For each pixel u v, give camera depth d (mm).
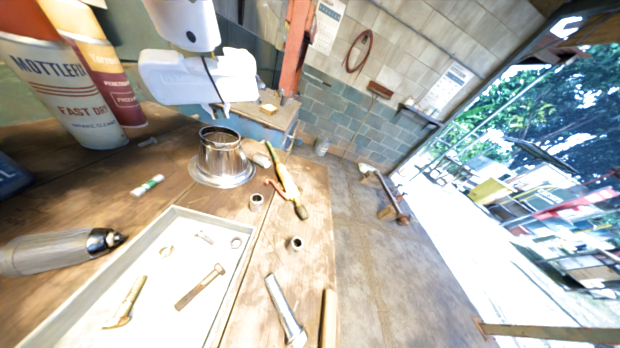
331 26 1622
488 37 1553
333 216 1576
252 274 205
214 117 318
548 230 3250
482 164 5522
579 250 4955
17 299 122
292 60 943
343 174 2390
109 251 166
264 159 370
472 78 1823
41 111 250
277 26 1221
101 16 288
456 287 1486
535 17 1416
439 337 1049
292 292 207
